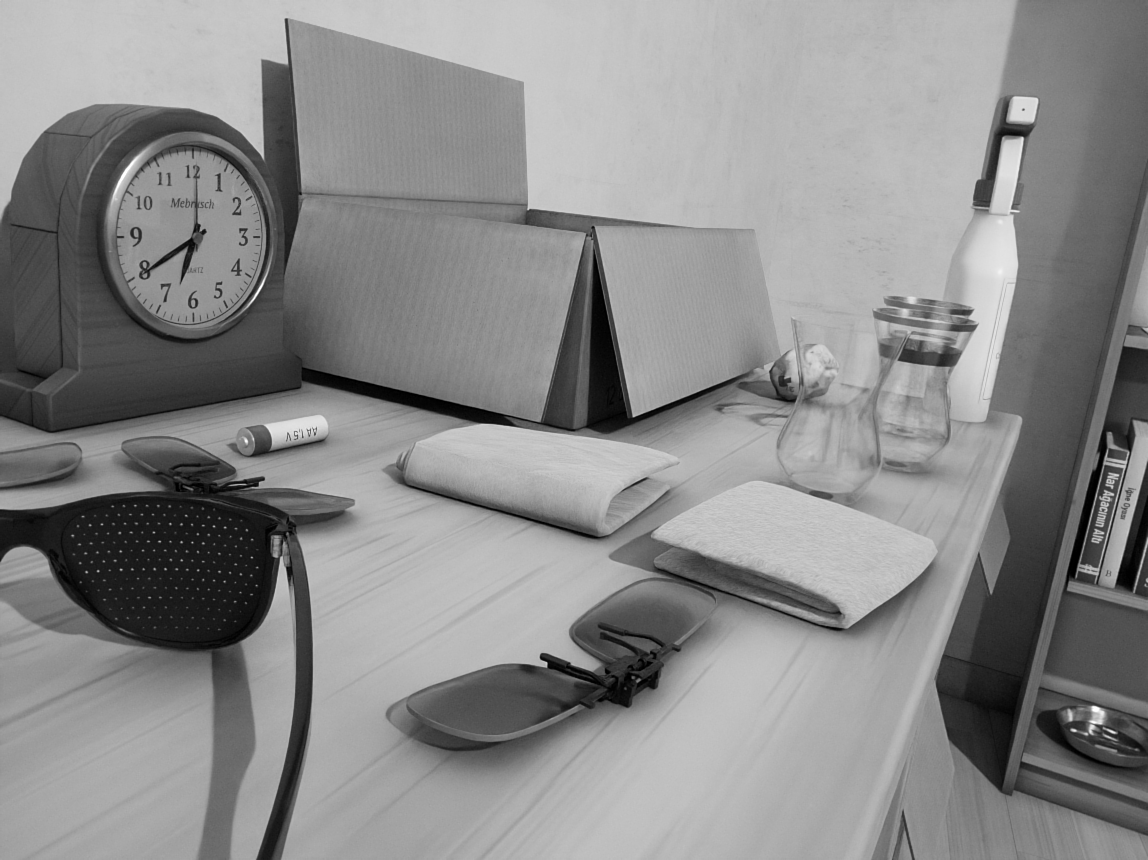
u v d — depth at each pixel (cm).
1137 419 149.1
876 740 27.2
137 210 48.8
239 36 64.4
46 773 22.3
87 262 47.1
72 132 48.4
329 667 28.2
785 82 170.2
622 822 22.6
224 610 28.2
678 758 25.4
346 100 67.7
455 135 79.6
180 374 53.2
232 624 28.2
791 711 28.3
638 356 57.2
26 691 25.5
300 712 19.9
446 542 38.5
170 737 24.1
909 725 28.6
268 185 55.8
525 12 93.8
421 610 32.4
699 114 138.1
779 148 174.9
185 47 60.9
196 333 52.7
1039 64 157.6
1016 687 175.9
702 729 26.9
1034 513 170.2
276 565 27.8
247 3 64.4
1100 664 166.2
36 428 47.9
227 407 55.4
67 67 54.4
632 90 117.7
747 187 163.5
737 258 75.4
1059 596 143.2
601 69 109.7
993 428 70.6
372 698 26.8
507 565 36.9
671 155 132.2
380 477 45.7
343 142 67.8
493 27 89.6
